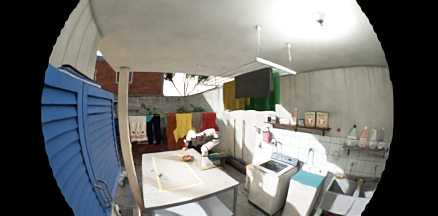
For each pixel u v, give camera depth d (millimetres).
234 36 1042
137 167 3447
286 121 2246
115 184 519
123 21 621
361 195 664
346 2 230
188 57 1553
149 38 964
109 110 629
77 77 242
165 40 1051
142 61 1517
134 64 1581
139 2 490
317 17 534
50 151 65
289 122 2202
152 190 1411
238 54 1475
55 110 121
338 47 845
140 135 2879
